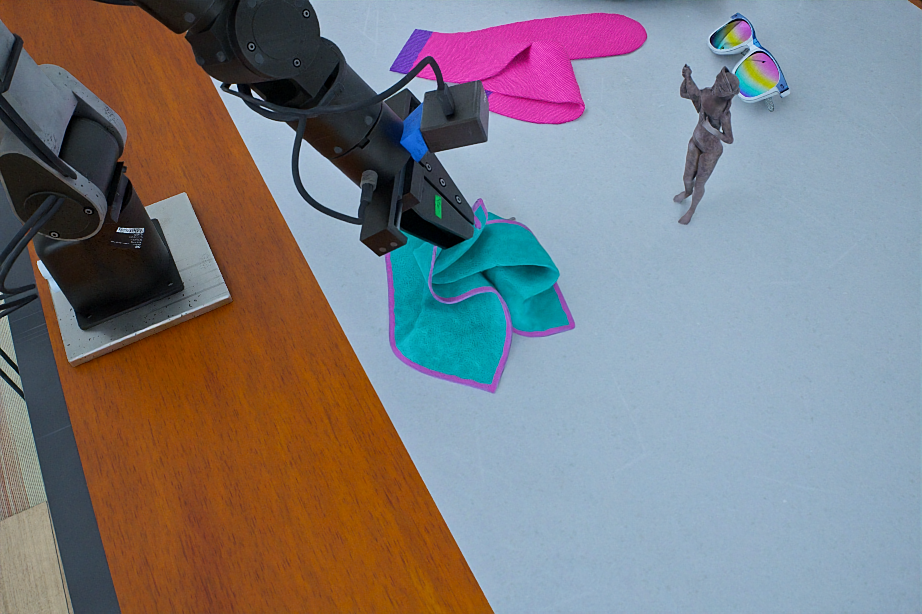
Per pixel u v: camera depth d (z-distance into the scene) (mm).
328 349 631
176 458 577
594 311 647
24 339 646
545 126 780
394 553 533
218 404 603
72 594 522
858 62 833
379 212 533
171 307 645
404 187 552
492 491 557
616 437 580
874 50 846
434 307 638
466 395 603
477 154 758
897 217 702
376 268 678
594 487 557
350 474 567
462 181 737
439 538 539
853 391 598
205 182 744
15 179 514
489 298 641
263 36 458
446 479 563
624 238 693
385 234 522
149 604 515
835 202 714
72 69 853
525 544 534
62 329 634
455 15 893
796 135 767
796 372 609
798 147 757
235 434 588
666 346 626
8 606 1213
